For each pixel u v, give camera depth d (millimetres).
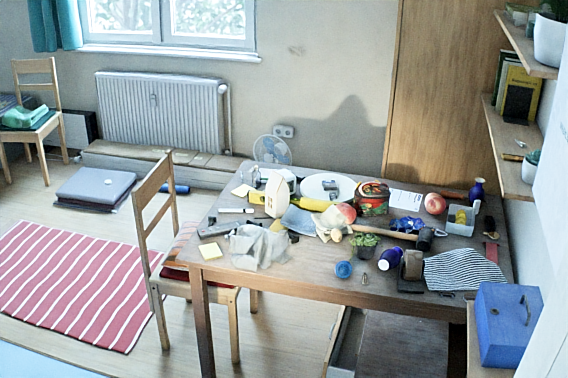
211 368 2205
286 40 3525
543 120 1780
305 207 2171
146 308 2709
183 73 3837
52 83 3769
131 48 3866
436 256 1864
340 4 3312
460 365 2400
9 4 3894
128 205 3585
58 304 2701
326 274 1830
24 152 4274
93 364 2365
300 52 3543
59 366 2343
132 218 3448
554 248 1005
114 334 2536
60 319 2600
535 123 1864
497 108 1927
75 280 2880
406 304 1781
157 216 2293
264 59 3632
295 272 1837
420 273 1733
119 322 2614
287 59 3591
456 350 2486
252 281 1902
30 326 2547
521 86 1828
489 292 1402
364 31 3361
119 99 3932
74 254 3086
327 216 2089
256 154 4022
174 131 3943
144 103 3888
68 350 2428
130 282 2889
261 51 3608
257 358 2450
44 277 2887
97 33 3912
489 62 2079
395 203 2234
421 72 2179
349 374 2126
